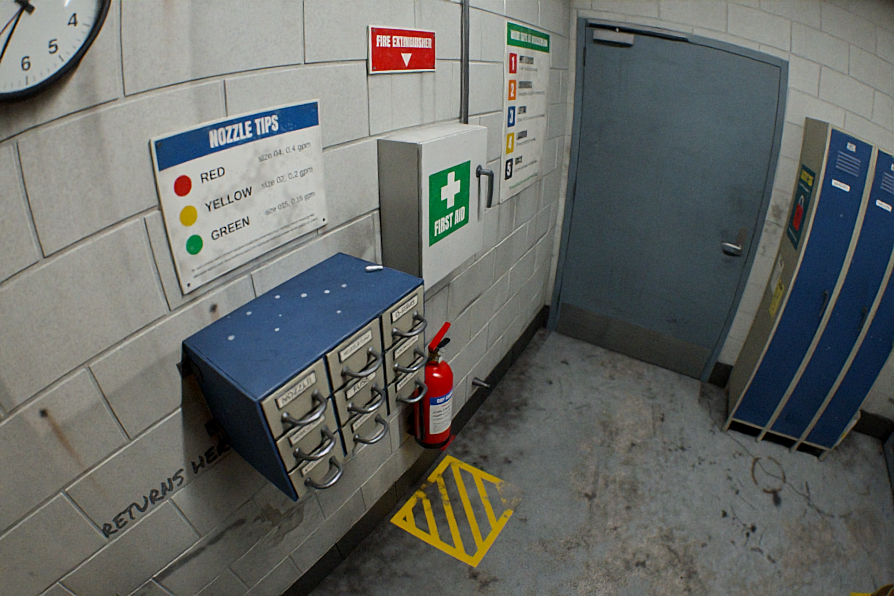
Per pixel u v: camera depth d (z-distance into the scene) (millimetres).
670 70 1844
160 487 732
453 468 2036
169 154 602
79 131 449
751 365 1878
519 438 2201
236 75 670
